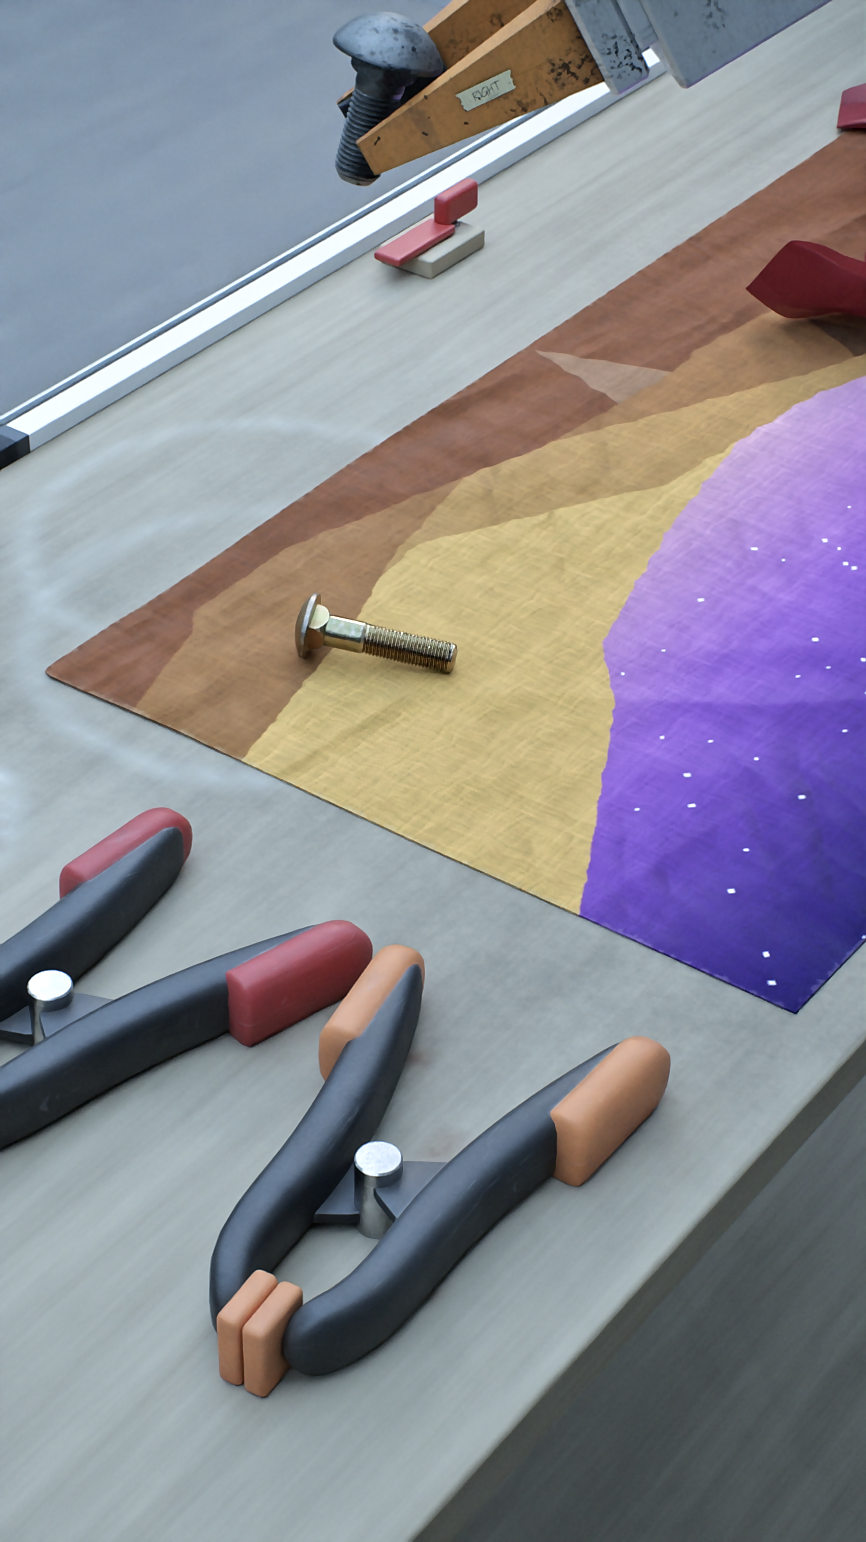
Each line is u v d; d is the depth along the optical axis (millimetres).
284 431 1099
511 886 870
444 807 901
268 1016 806
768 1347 1542
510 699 950
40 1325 726
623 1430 1496
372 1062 774
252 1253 718
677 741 931
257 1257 720
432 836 889
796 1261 1594
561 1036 815
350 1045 780
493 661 969
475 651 974
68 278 1202
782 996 828
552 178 1284
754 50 1401
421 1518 677
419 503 1053
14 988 806
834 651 974
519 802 904
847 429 1097
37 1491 683
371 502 1054
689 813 899
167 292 1184
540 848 884
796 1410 1507
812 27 1423
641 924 854
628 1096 767
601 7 758
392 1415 702
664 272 1205
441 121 778
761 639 980
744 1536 1442
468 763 921
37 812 901
